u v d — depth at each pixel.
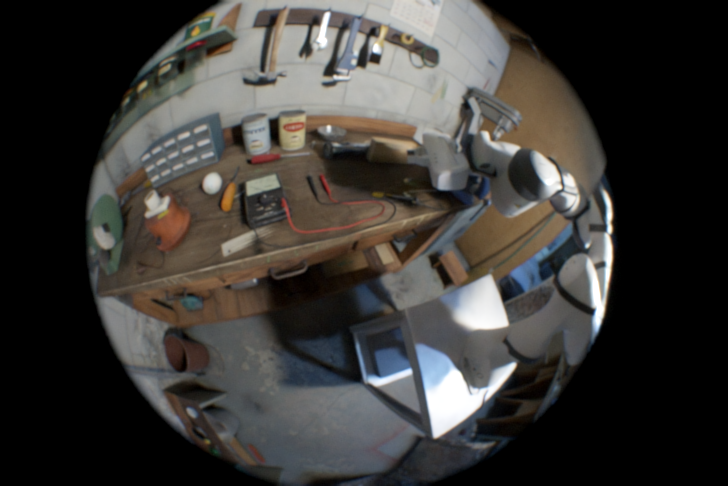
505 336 0.203
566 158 0.306
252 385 0.594
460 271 1.220
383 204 0.442
